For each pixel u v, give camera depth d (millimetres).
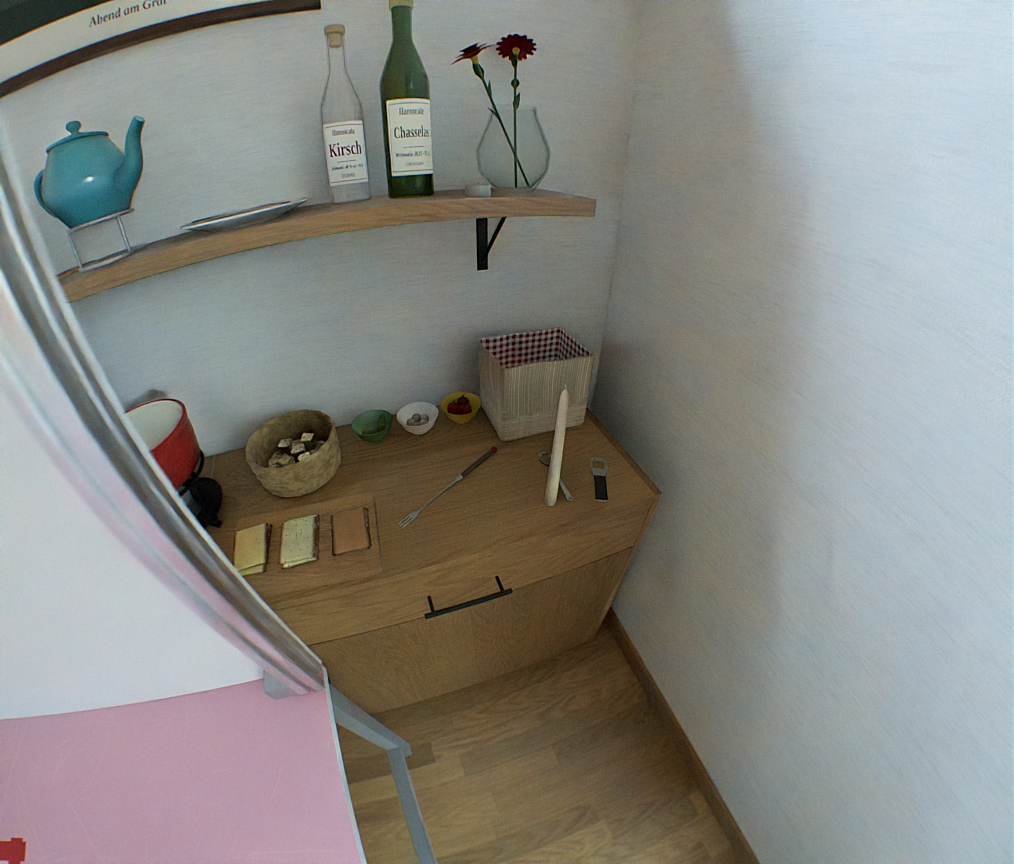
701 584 796
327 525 619
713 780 794
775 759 587
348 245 649
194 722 391
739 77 406
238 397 740
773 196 442
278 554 567
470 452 794
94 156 295
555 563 721
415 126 445
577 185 718
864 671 414
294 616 551
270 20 366
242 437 798
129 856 231
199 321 616
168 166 439
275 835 303
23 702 292
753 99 403
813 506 501
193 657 375
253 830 302
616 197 760
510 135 616
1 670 248
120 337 559
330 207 493
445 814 822
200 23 318
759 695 638
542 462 766
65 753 298
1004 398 227
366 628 643
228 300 618
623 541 773
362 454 786
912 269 296
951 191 225
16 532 193
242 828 301
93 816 250
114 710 371
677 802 817
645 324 817
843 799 416
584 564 772
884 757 358
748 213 493
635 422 941
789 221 433
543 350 890
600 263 854
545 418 812
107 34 264
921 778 291
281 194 548
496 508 678
